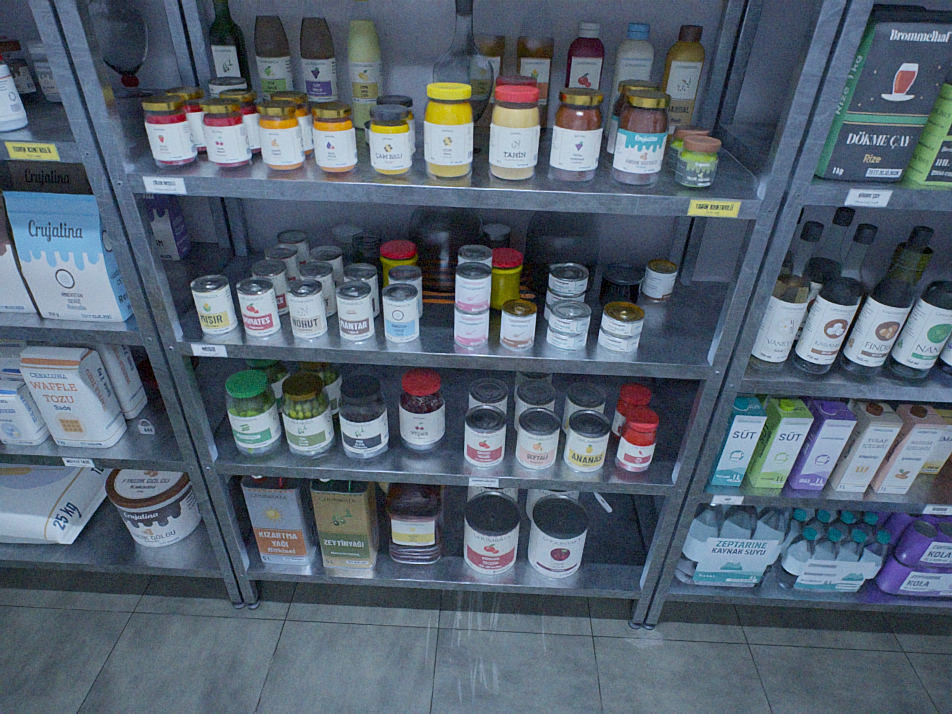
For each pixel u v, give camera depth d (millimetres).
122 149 1033
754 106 1377
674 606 1831
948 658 1721
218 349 1249
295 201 1545
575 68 1248
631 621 1774
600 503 1926
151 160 1111
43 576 1850
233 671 1629
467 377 1760
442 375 1765
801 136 971
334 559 1679
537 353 1248
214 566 1690
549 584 1675
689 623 1786
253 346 1244
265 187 1051
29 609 1759
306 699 1574
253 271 1281
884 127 985
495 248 1366
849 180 1041
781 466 1417
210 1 1297
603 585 1678
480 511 1664
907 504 1435
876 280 1611
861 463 1402
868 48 929
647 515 1891
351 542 1633
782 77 1341
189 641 1694
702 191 1061
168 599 1799
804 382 1245
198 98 1097
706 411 1297
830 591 1684
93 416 1411
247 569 1686
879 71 939
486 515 1653
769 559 1611
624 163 1041
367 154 1184
